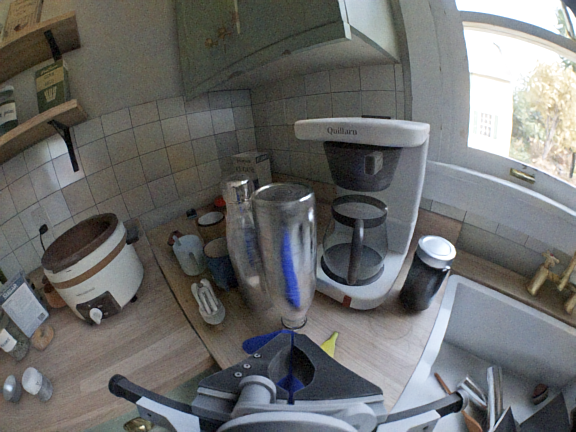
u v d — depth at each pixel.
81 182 0.509
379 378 0.225
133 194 0.664
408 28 0.286
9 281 0.226
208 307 0.302
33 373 0.129
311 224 0.206
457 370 0.310
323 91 0.592
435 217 0.467
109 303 0.330
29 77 0.220
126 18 0.372
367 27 0.233
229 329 0.348
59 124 0.331
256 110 0.874
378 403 0.058
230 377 0.081
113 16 0.333
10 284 0.217
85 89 0.408
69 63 0.318
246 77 0.577
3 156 0.218
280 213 0.190
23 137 0.233
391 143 0.203
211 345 0.317
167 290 0.448
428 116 0.380
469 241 0.412
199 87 0.561
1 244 0.284
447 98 0.327
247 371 0.088
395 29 0.313
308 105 0.663
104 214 0.449
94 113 0.469
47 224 0.437
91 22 0.288
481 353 0.296
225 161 0.896
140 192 0.682
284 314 0.276
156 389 0.236
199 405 0.059
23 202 0.349
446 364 0.342
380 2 0.241
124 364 0.263
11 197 0.305
